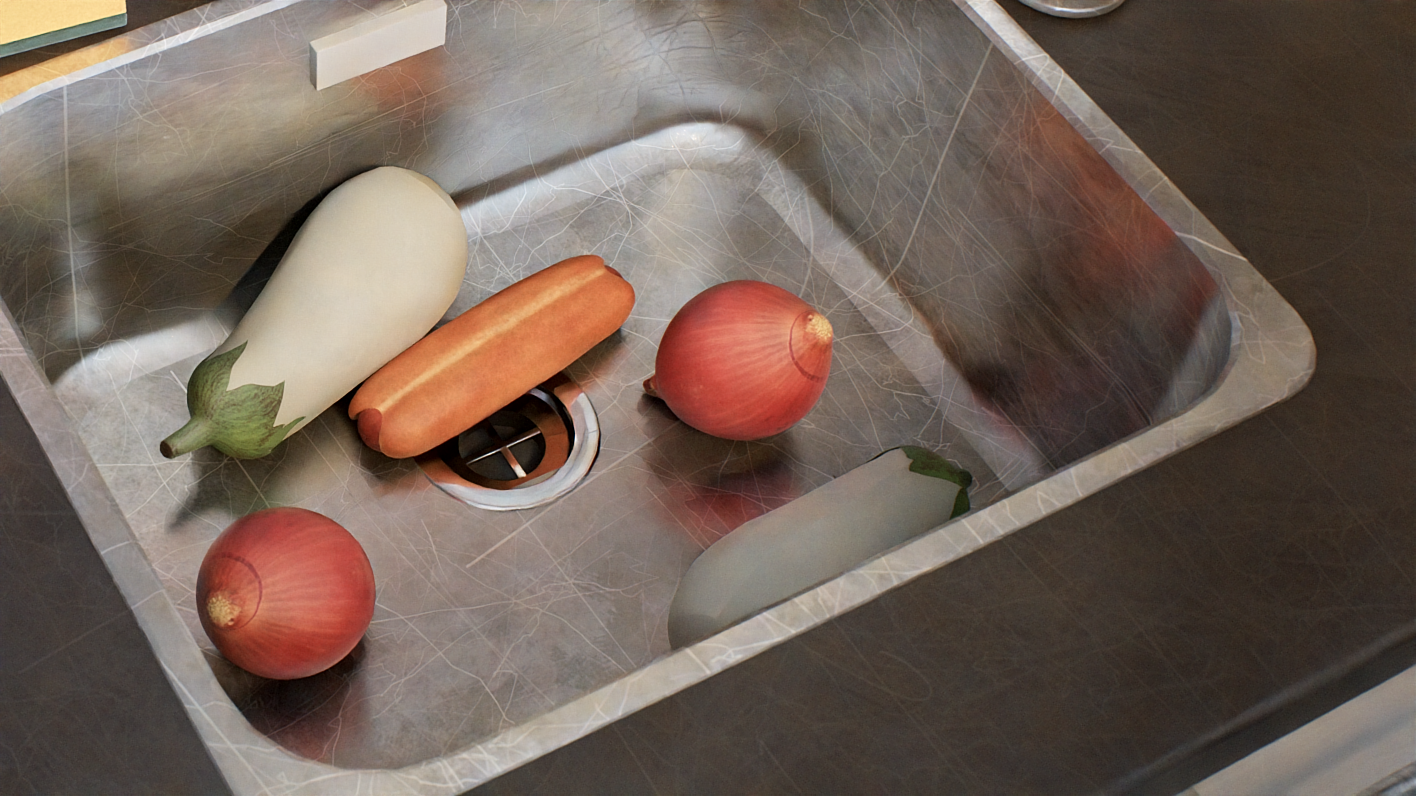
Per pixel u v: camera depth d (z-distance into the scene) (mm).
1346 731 969
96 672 841
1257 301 933
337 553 996
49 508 884
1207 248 951
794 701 829
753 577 976
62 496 887
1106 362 1026
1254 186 973
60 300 1104
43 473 894
